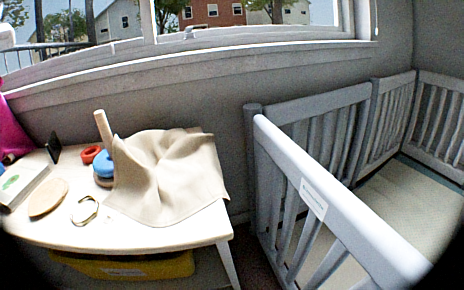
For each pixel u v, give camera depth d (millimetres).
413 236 374
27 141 352
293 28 706
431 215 406
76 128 434
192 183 259
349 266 394
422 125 821
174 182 252
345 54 631
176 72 477
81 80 387
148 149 349
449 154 549
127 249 151
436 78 643
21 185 180
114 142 266
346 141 671
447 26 555
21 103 339
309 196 239
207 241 176
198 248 364
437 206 425
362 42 624
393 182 702
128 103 469
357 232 138
